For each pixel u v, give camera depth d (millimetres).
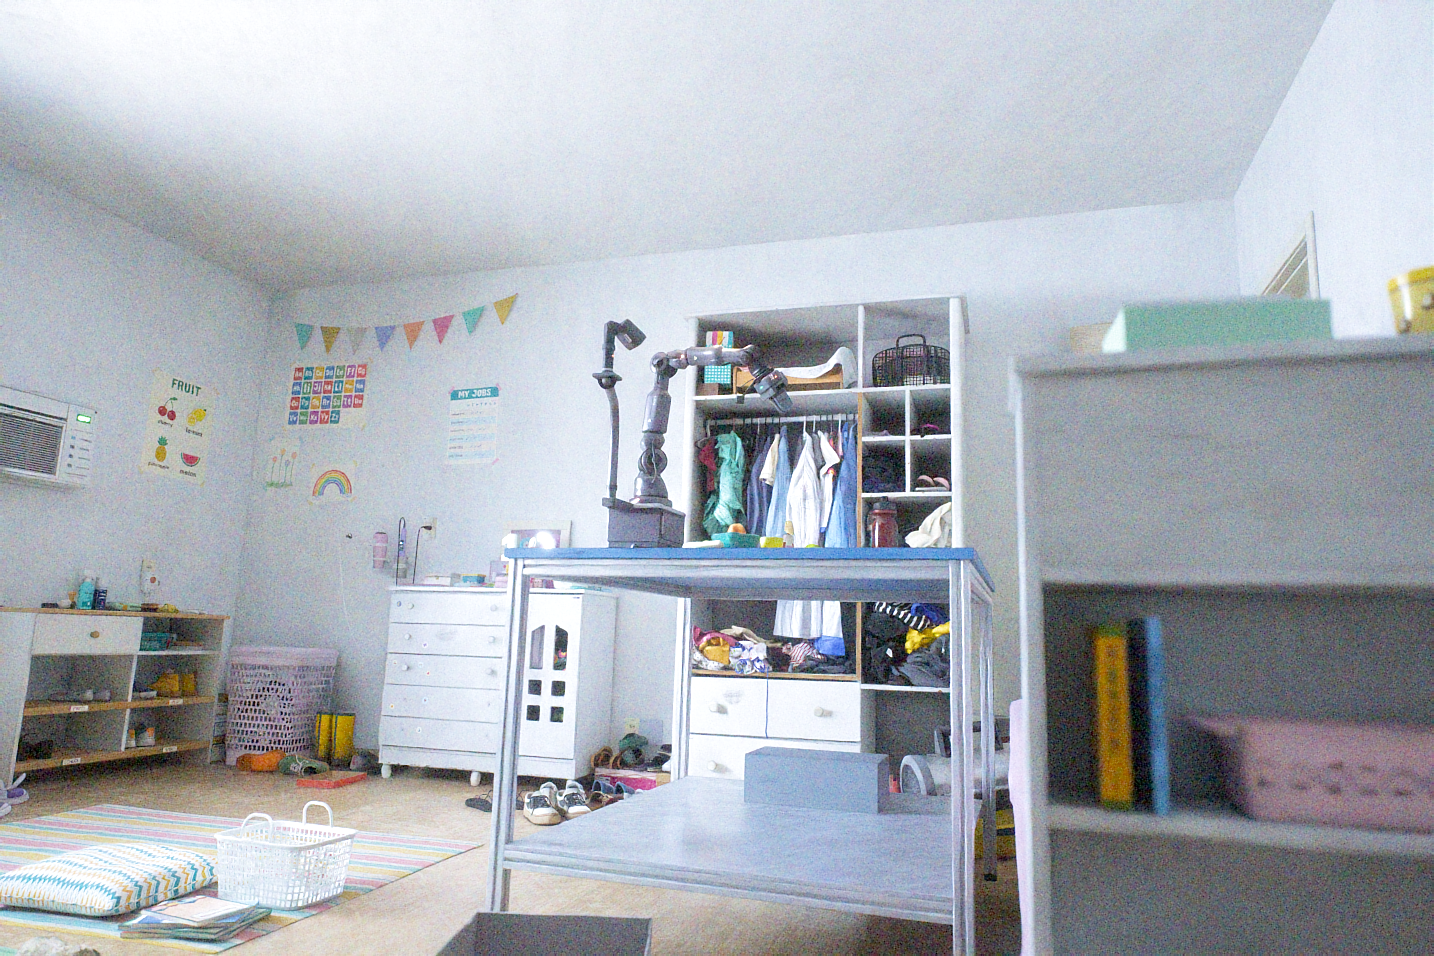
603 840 2157
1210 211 4060
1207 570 846
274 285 5468
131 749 4224
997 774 3124
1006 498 4108
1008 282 4269
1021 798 1098
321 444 5266
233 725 4695
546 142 3770
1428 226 2234
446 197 4280
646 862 1973
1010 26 2974
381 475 5109
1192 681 966
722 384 4150
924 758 3165
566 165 3951
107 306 4528
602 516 4673
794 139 3688
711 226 4494
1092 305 4140
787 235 4568
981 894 2658
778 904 2494
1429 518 802
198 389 5033
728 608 4369
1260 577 833
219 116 3654
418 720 4323
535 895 2505
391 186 4190
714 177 4014
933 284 4372
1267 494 843
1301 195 3152
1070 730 992
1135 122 3493
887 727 4064
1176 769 956
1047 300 4203
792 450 4408
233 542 5244
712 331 4340
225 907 2159
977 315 4285
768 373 2608
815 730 3693
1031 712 870
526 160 3920
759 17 2969
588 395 4814
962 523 3664
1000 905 2552
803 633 3973
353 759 4501
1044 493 900
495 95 3450
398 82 3387
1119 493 880
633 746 4209
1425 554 799
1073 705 995
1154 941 936
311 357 5394
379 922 2235
